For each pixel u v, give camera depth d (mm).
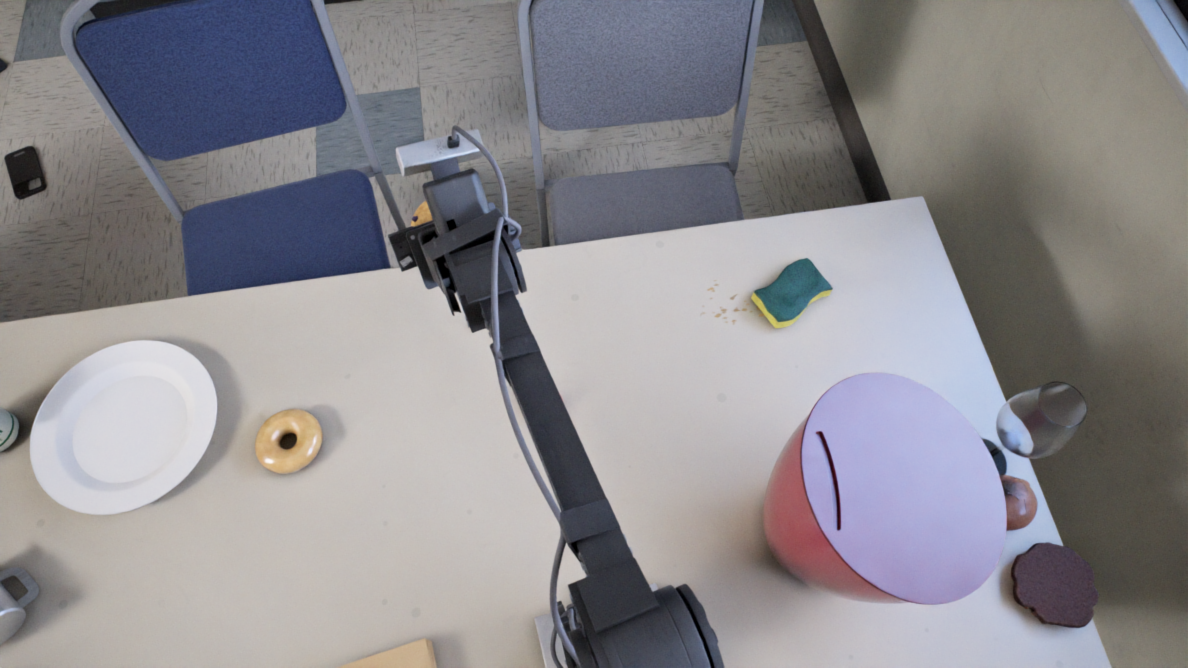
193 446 1140
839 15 2273
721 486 1138
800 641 1048
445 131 2345
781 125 2358
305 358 1222
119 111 1486
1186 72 1112
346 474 1144
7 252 2164
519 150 2316
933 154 1874
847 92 2289
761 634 1052
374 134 2340
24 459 1151
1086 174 1376
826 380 1209
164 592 1072
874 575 837
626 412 1186
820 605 1068
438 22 2535
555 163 2296
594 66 1512
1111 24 1268
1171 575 1307
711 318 1253
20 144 2324
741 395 1198
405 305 1262
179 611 1062
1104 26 1284
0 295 2107
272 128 1607
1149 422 1311
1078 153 1388
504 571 1086
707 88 1586
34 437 1143
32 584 1072
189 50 1433
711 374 1212
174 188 2256
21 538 1102
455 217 809
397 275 1285
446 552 1097
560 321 1250
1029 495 1063
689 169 1709
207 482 1138
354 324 1247
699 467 1150
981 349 1231
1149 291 1271
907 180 2018
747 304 1264
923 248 1310
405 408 1188
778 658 1039
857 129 2259
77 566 1086
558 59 1493
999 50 1567
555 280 1282
